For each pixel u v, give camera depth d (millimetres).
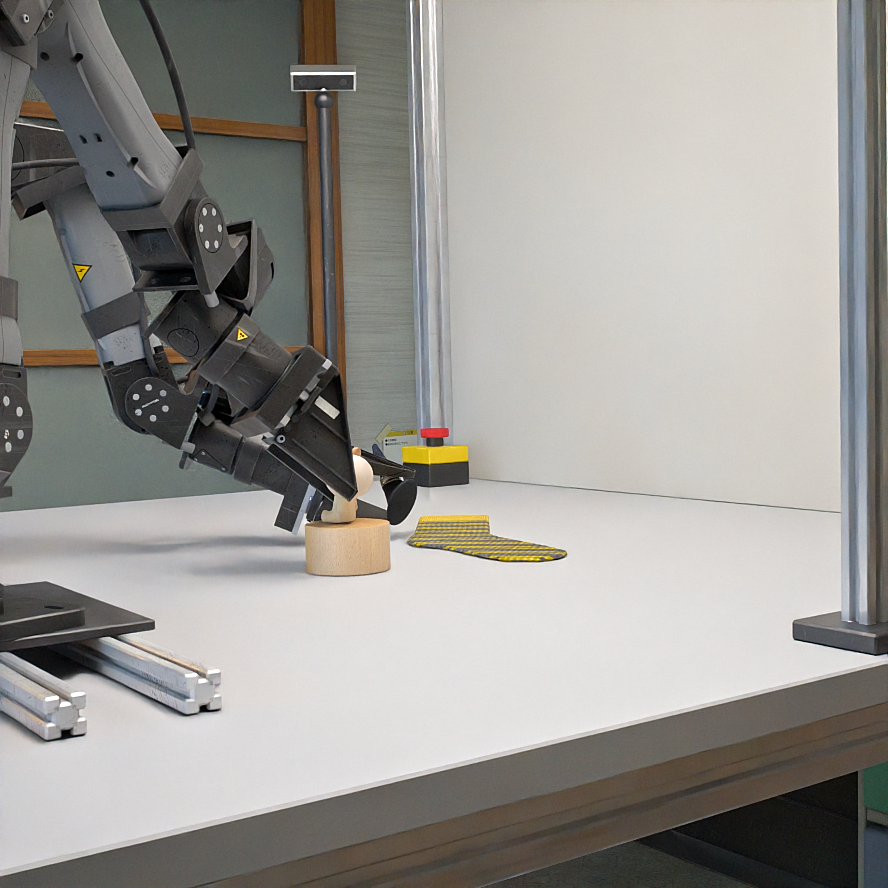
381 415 2818
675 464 1598
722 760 662
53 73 877
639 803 640
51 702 601
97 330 1185
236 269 1052
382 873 557
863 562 758
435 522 1378
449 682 696
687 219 1559
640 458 1648
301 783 533
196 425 1232
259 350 1040
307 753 574
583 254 1713
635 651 759
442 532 1294
